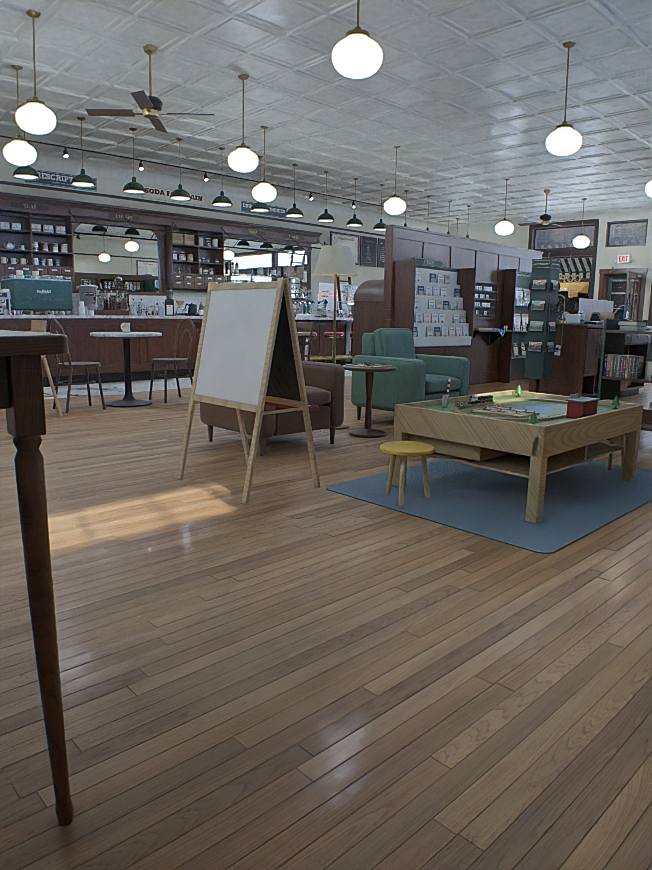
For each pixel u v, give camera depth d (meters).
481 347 9.178
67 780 1.121
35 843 1.087
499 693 1.591
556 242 16.021
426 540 2.701
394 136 9.082
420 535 2.762
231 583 2.233
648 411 4.932
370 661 1.737
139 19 5.429
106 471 3.772
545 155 9.866
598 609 2.063
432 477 3.752
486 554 2.547
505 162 10.410
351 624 1.948
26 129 5.389
